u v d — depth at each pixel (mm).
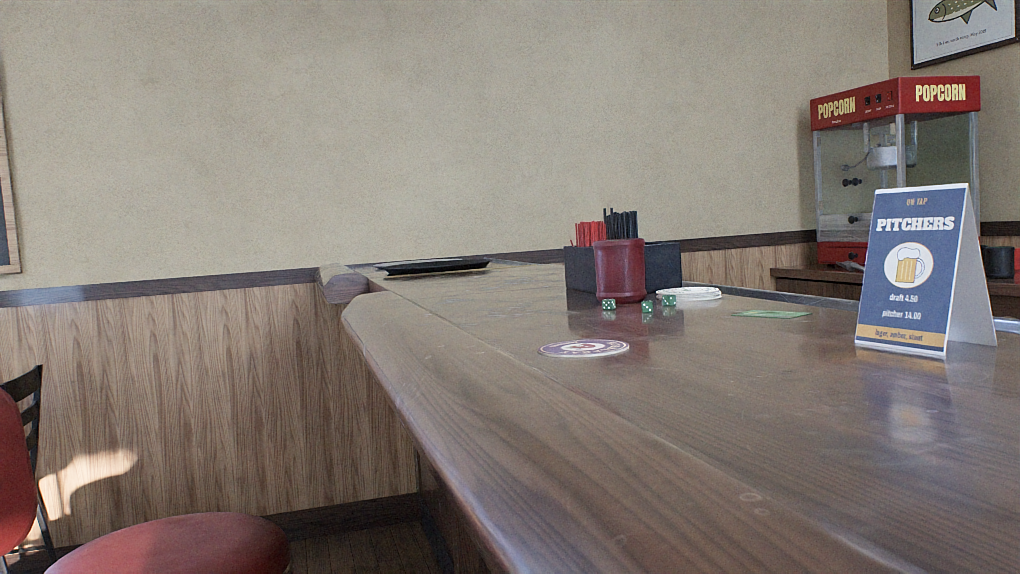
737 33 3576
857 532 346
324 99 3113
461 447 529
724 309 1122
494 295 1559
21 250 2861
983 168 3334
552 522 369
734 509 326
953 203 720
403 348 881
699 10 3520
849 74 3745
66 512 2950
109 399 2967
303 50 3081
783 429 510
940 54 3477
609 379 698
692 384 657
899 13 3707
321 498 3198
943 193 731
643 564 297
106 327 2951
